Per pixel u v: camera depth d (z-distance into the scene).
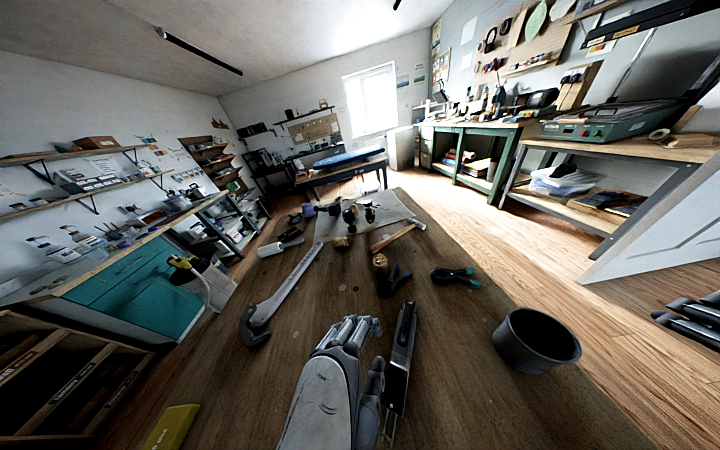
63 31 1.234
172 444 0.292
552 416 0.234
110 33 1.359
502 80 1.823
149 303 1.278
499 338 0.288
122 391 1.164
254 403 0.327
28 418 0.908
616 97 1.175
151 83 2.223
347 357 0.142
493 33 1.983
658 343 0.793
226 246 2.303
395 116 3.988
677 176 0.794
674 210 0.697
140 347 1.413
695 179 0.629
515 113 1.577
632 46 1.134
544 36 1.543
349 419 0.113
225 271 2.143
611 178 1.367
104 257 1.178
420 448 0.238
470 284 0.408
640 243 0.829
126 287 1.181
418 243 0.580
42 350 0.932
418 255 0.535
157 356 1.389
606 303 0.962
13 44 1.221
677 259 0.974
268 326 0.458
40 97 1.353
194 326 1.562
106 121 1.704
